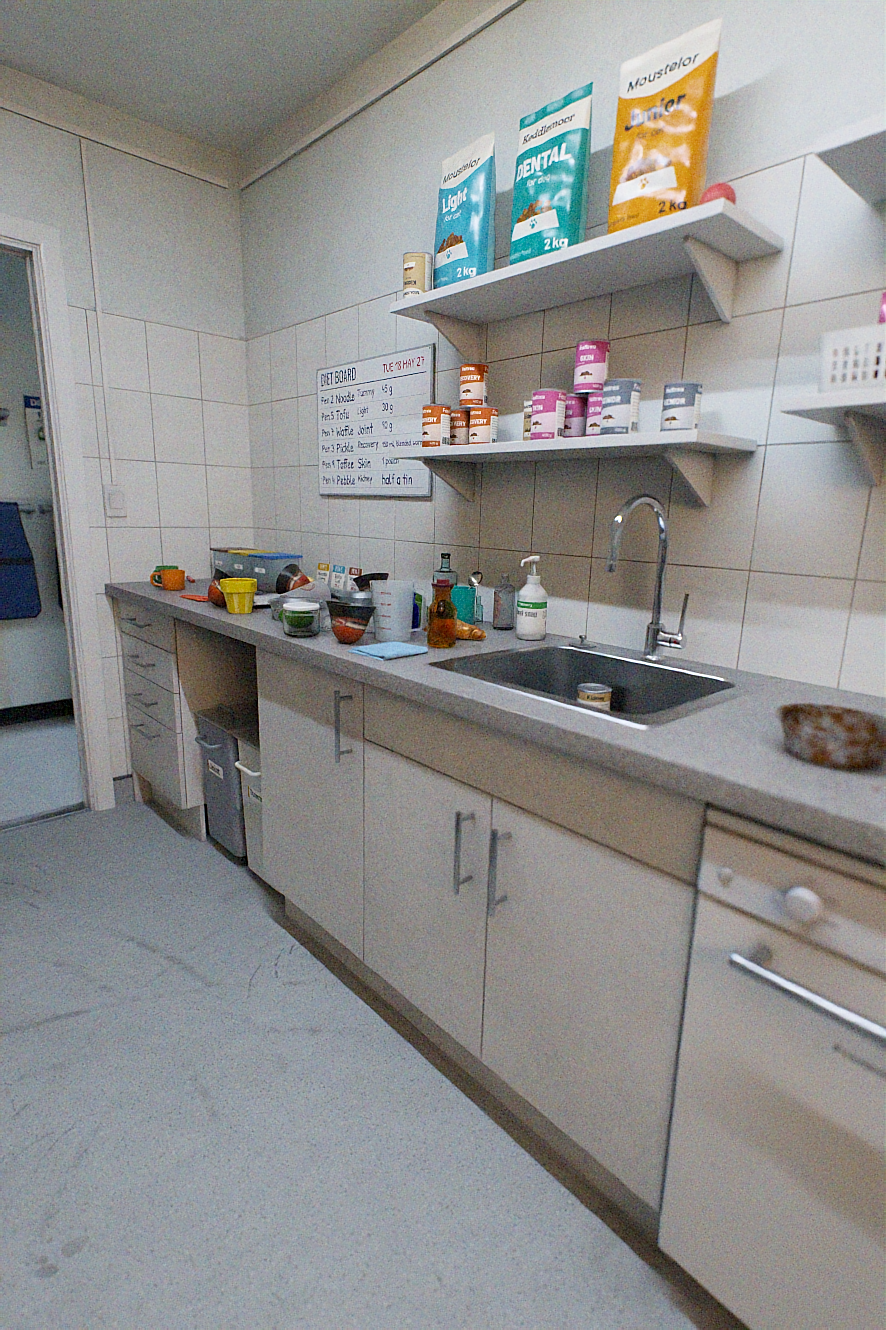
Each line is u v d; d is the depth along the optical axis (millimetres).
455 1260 1163
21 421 3544
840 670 1332
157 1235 1191
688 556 1528
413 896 1472
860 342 1037
